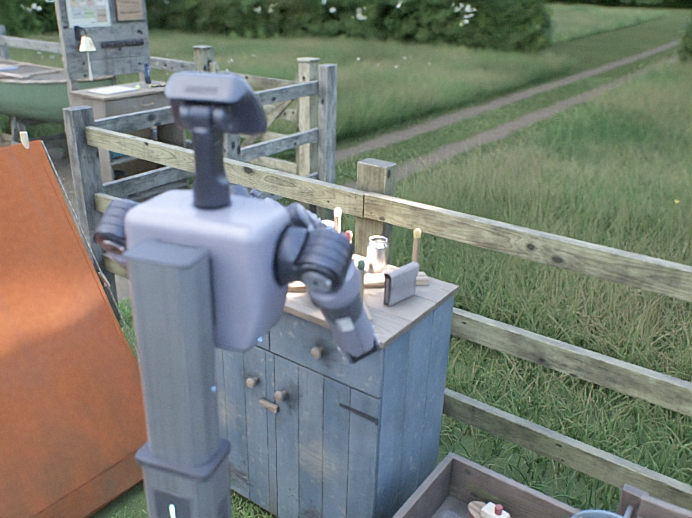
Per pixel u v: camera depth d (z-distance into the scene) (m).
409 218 2.222
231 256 1.171
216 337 1.254
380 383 1.773
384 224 2.357
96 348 2.428
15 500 2.109
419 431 2.089
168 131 5.613
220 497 1.316
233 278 1.188
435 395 2.122
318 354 1.829
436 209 2.161
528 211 4.674
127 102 4.964
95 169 3.282
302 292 1.949
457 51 13.536
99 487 2.312
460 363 3.308
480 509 1.914
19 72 6.942
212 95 1.152
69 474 2.247
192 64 5.438
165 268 1.096
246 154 4.252
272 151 4.451
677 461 2.579
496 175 5.360
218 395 2.236
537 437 2.196
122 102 4.928
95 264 3.427
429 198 4.751
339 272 1.201
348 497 1.998
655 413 2.865
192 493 1.265
